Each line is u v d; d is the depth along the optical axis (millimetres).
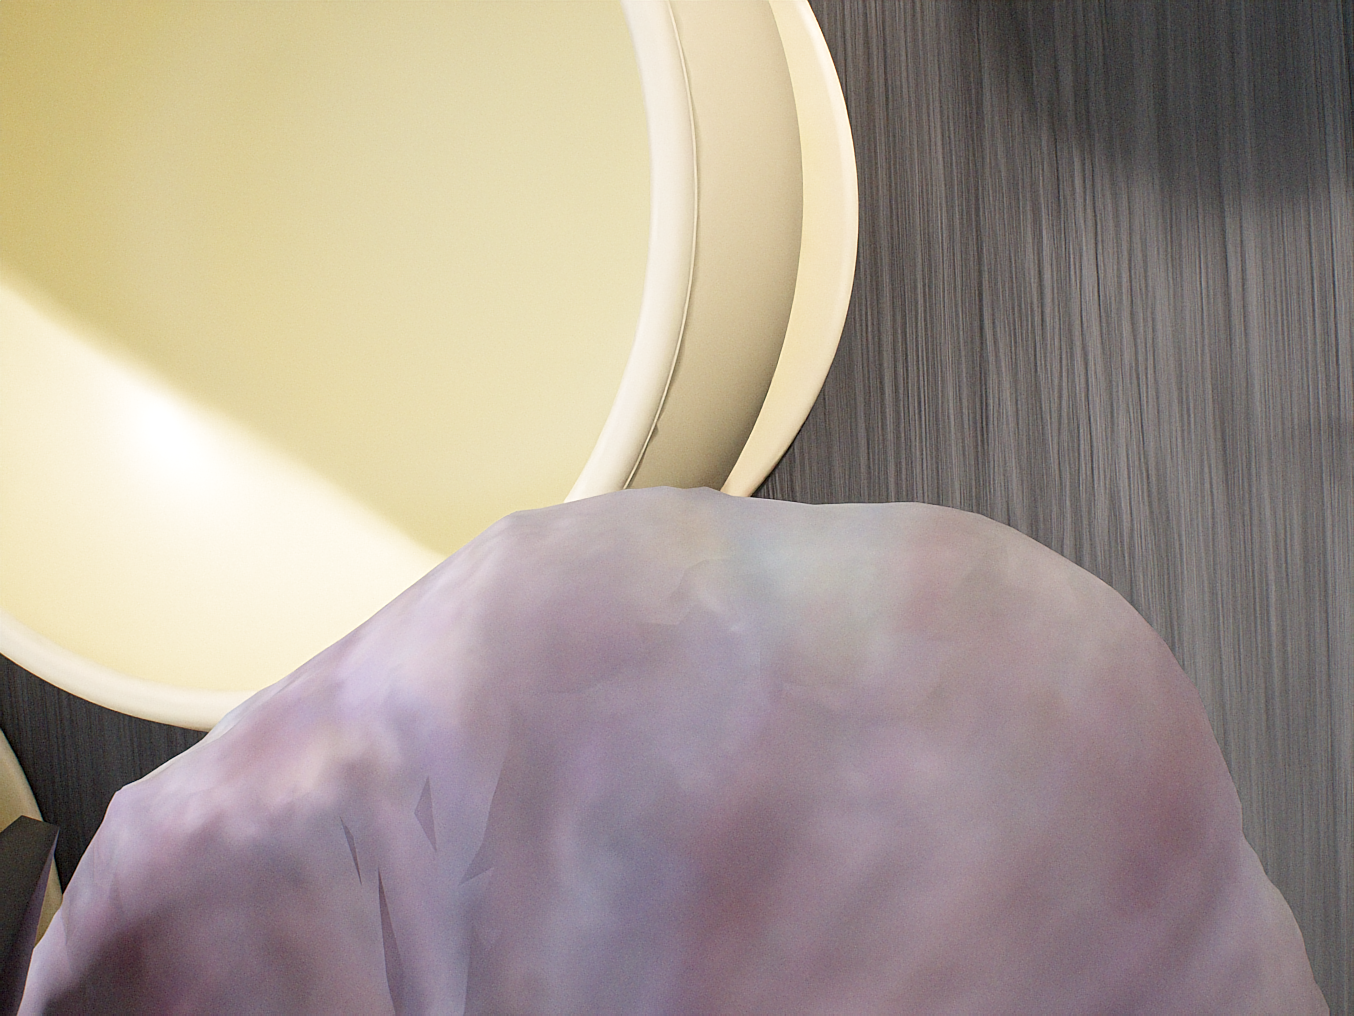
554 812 87
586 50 299
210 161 319
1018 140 286
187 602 303
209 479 316
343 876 91
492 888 86
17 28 307
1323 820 279
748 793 89
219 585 306
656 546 97
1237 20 275
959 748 90
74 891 99
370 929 90
